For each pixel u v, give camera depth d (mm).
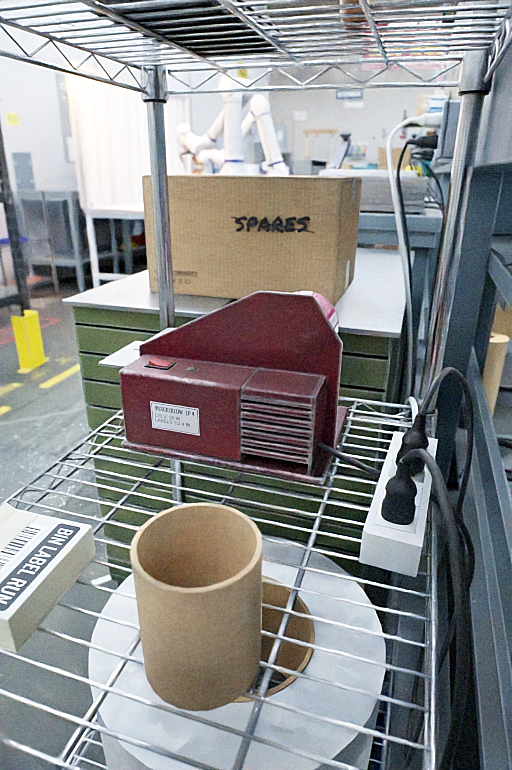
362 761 612
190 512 351
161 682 316
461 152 584
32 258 4454
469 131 572
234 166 3714
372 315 832
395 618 877
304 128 10325
